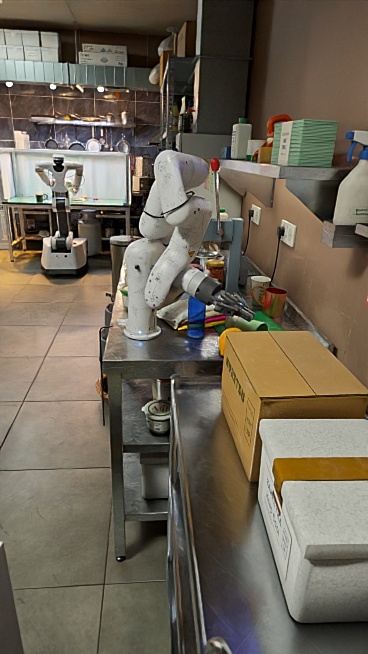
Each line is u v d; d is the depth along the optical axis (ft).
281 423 2.371
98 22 16.219
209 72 7.564
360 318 3.749
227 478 2.723
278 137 4.000
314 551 1.650
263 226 6.853
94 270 17.451
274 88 6.279
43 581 4.870
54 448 7.031
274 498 2.144
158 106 20.367
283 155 3.843
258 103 7.173
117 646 4.264
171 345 4.338
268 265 6.568
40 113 20.045
